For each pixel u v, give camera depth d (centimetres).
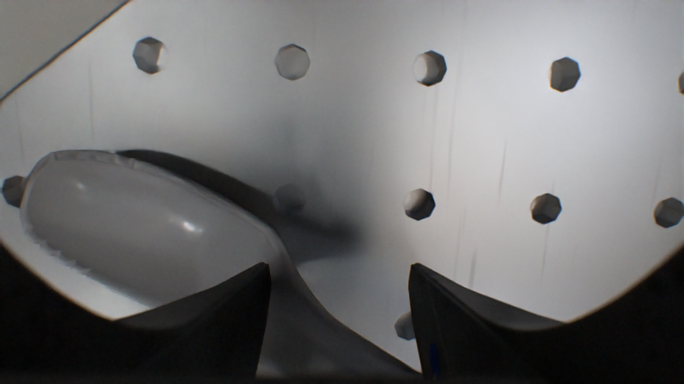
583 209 18.4
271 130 17.3
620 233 18.7
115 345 5.4
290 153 17.5
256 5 16.4
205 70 16.8
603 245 18.7
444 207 18.1
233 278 11.7
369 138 17.5
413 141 17.6
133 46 16.5
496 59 17.1
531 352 6.3
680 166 18.2
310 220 18.0
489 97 17.4
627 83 17.5
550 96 17.4
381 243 18.3
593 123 17.7
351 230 18.2
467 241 18.5
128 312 18.5
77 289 18.2
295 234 18.1
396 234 18.3
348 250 18.4
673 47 17.3
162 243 17.3
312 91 17.1
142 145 17.2
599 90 17.5
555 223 18.5
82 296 18.3
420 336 13.0
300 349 14.0
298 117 17.2
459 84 17.2
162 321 7.6
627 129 17.8
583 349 5.0
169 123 17.1
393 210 18.1
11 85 16.4
